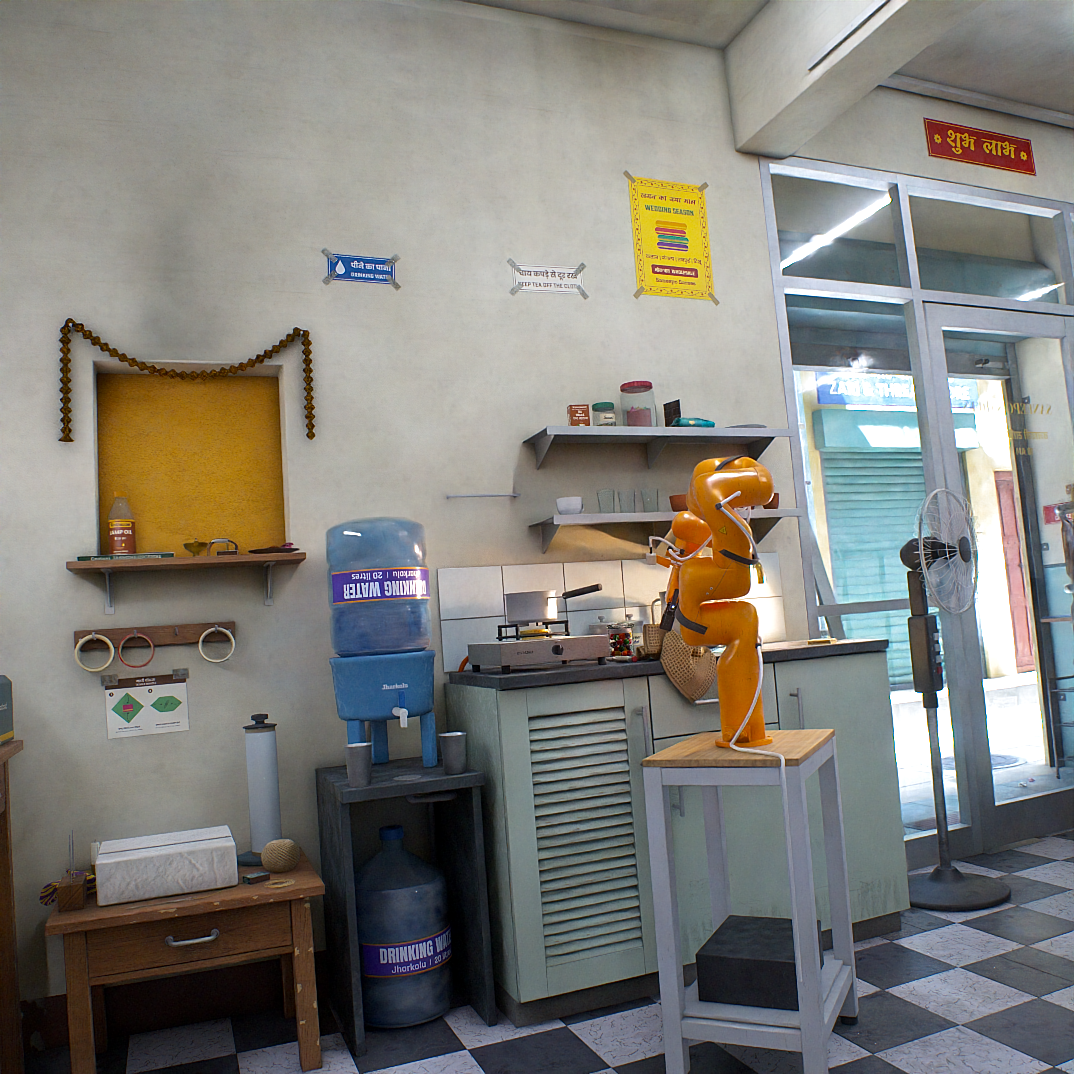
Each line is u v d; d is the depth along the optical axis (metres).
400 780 2.221
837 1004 1.899
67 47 2.504
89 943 1.913
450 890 2.491
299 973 2.058
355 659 2.338
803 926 1.762
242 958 2.022
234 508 2.649
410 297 2.790
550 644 2.379
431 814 2.578
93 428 2.426
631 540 2.966
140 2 2.592
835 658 2.612
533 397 2.899
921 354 3.518
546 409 2.911
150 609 2.425
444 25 2.939
